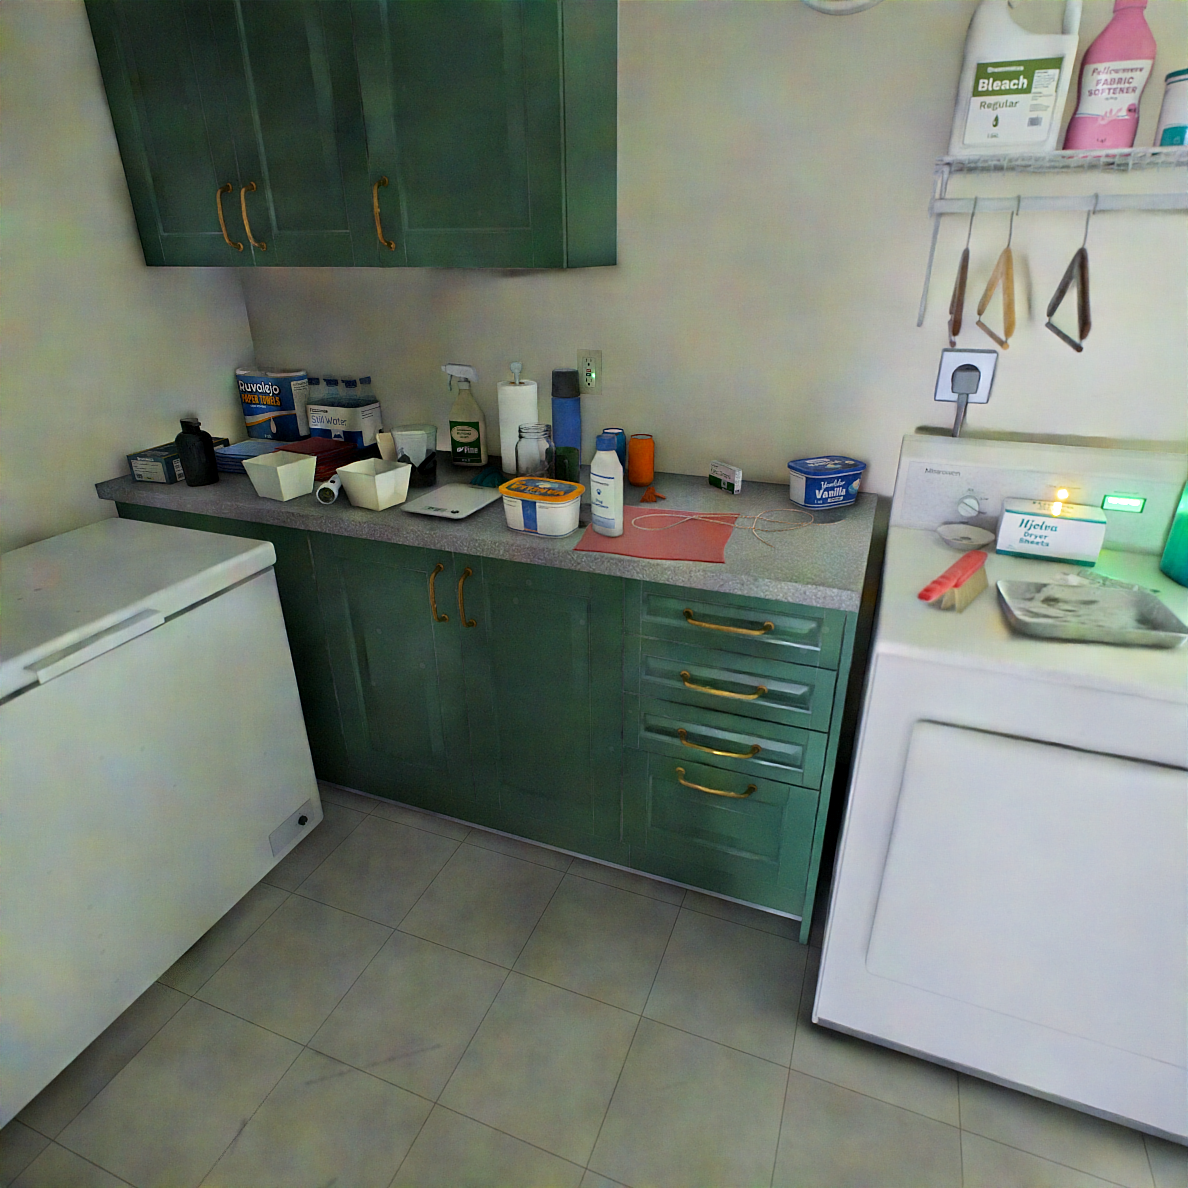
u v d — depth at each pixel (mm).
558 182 1504
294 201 1735
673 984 1630
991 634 1153
